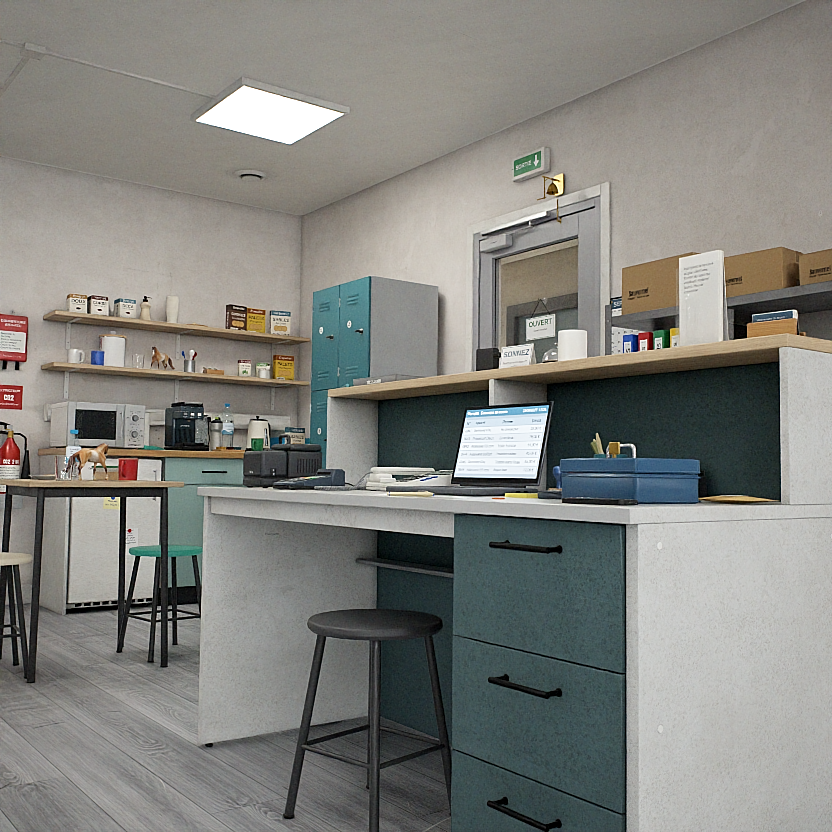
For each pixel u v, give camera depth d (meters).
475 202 5.133
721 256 1.967
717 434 2.019
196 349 6.184
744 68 3.793
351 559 2.975
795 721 1.656
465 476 2.321
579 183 4.506
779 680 1.632
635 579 1.428
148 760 2.539
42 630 4.550
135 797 2.252
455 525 1.770
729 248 3.810
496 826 1.640
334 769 2.483
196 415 5.691
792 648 1.660
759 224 3.704
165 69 4.291
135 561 4.046
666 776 1.443
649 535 1.443
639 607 1.423
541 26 3.832
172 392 6.073
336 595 2.936
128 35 3.959
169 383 6.063
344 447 2.985
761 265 3.303
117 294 5.884
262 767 2.492
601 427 2.286
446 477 2.382
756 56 3.751
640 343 3.683
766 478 1.919
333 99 4.612
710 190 3.898
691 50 4.010
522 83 4.394
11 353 5.459
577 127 4.534
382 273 5.834
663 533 1.463
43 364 5.599
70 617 4.957
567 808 1.508
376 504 1.964
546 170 4.662
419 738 2.215
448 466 2.760
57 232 5.681
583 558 1.505
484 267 5.052
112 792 2.285
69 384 5.685
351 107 4.710
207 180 5.927
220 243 6.319
